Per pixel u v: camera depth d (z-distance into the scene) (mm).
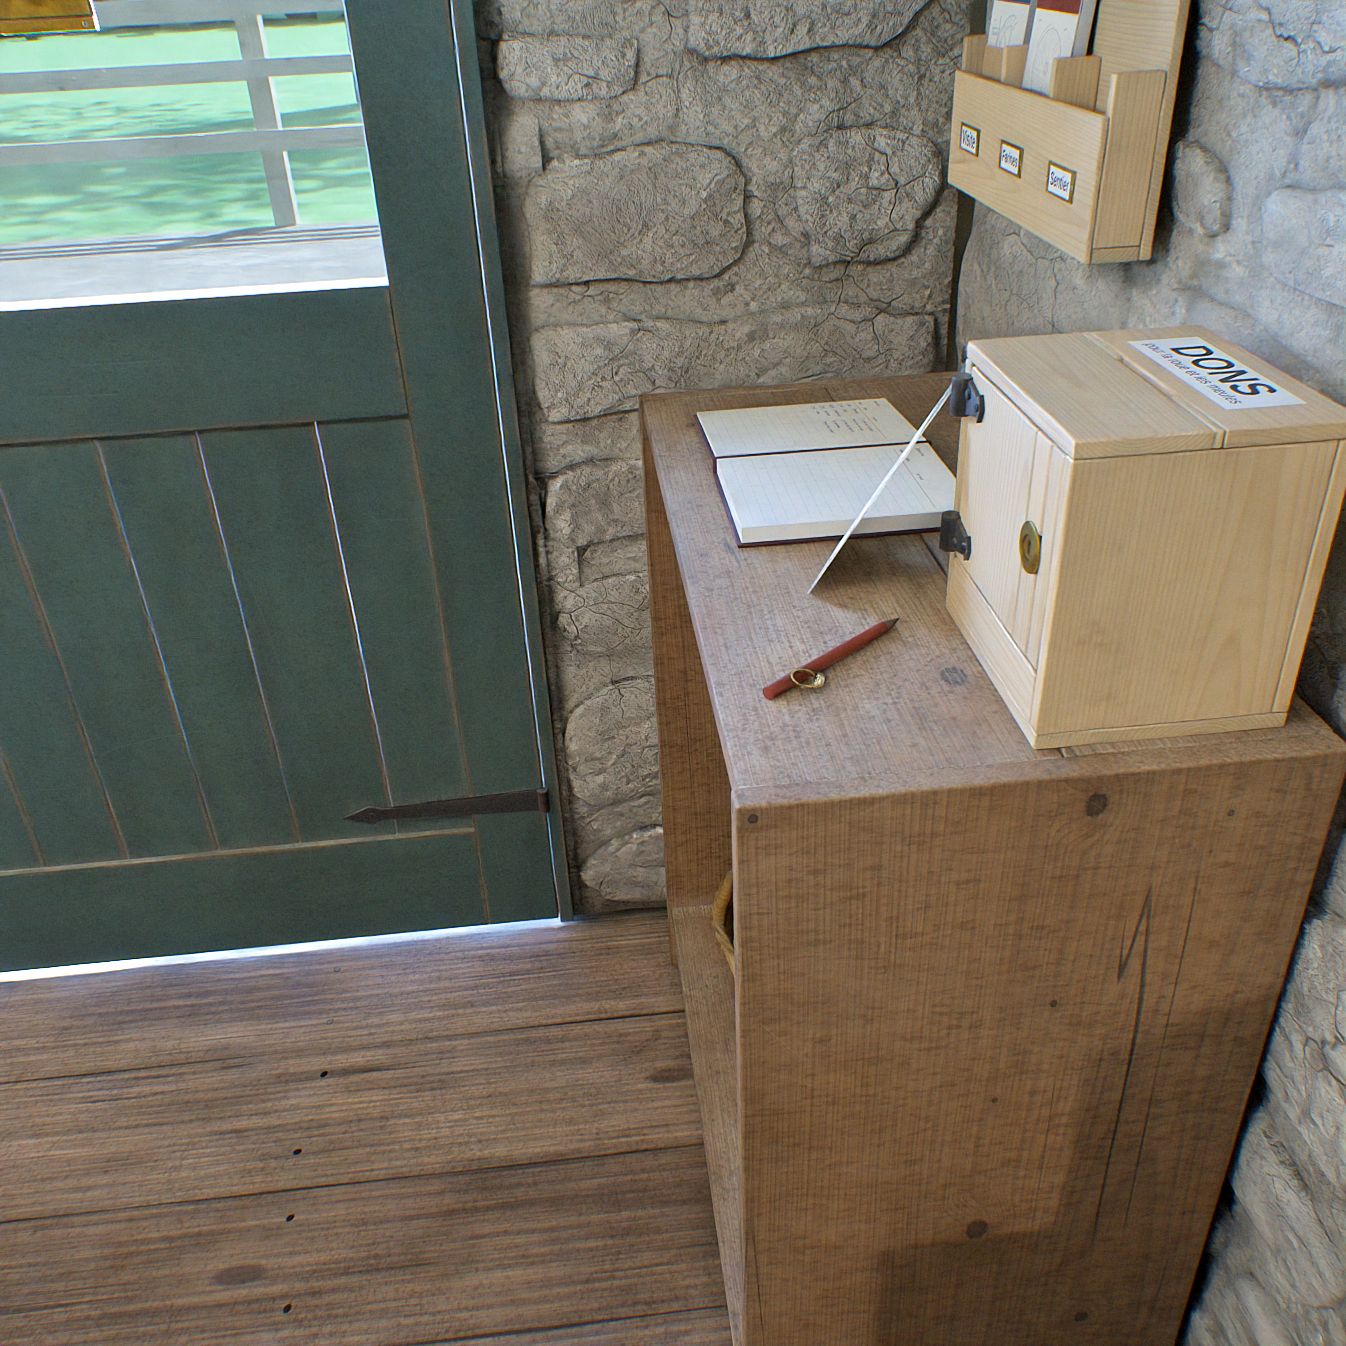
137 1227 1547
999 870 811
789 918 814
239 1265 1497
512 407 1540
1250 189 881
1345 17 751
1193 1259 1066
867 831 783
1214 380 766
